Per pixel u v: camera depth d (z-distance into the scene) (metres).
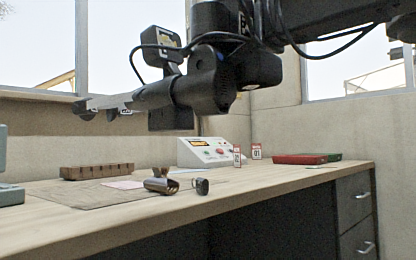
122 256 1.040
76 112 0.460
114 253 1.019
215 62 0.303
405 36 0.346
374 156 1.323
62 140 0.953
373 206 1.320
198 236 1.324
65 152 0.957
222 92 0.307
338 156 1.301
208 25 0.312
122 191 0.615
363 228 1.190
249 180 0.732
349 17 0.301
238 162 1.089
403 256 1.245
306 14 0.321
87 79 1.083
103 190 0.641
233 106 1.655
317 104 1.504
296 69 1.615
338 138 1.429
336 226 0.997
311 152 1.516
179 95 0.332
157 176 0.579
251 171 0.953
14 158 0.853
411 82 1.306
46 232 0.342
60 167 0.883
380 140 1.309
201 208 0.484
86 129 1.013
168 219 0.431
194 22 0.319
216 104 0.307
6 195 0.503
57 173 0.935
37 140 0.899
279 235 1.135
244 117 1.728
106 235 0.359
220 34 0.287
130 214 0.413
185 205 0.461
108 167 0.910
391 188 1.276
